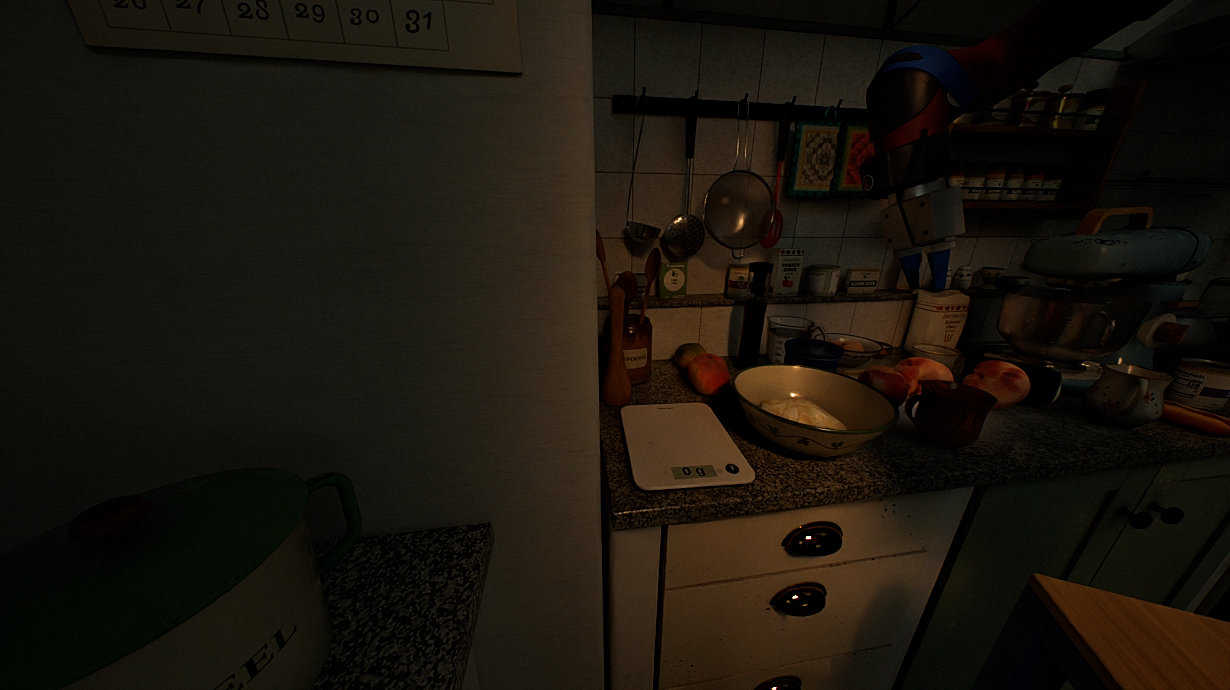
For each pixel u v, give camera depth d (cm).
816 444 47.9
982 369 68.0
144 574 19.6
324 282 32.0
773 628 60.4
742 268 88.5
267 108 27.4
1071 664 32.0
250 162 28.3
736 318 92.3
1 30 24.0
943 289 100.9
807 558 55.8
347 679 27.5
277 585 23.4
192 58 25.9
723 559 52.9
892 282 104.2
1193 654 29.9
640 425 59.3
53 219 27.6
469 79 28.8
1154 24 91.9
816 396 63.8
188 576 20.0
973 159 95.6
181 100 26.5
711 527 50.4
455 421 38.3
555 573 47.7
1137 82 86.3
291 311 32.3
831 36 80.7
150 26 24.7
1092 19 39.5
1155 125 100.6
